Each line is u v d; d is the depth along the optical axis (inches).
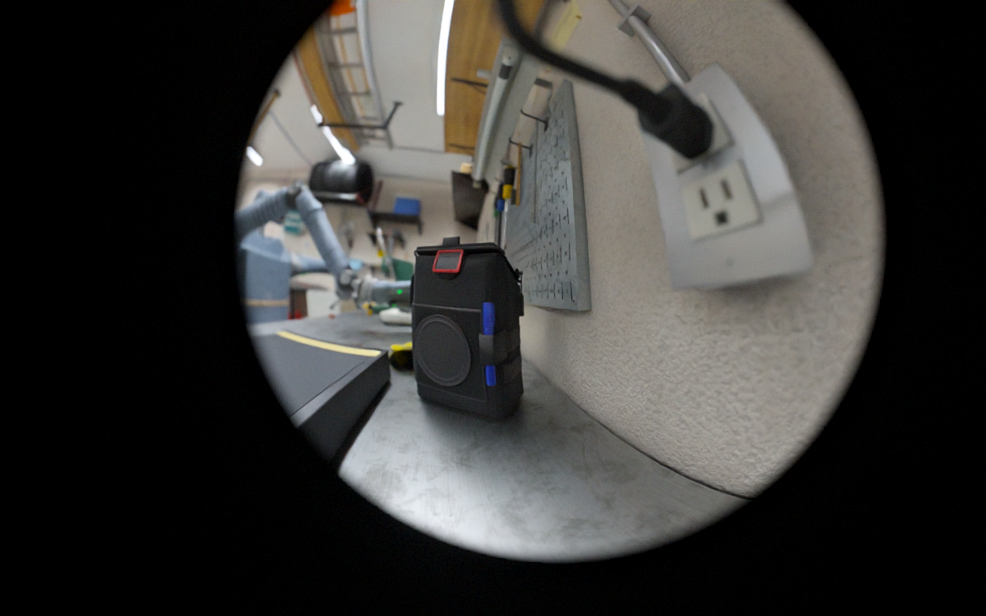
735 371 3.33
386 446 3.39
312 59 15.44
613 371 7.34
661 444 4.36
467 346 7.72
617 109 8.62
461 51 28.76
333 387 3.48
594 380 8.32
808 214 2.36
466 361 7.54
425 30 32.05
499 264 9.06
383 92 47.03
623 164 8.17
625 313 7.32
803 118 2.13
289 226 56.68
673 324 5.37
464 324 8.08
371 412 4.92
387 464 2.58
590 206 10.28
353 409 3.88
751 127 2.31
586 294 9.42
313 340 6.13
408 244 97.26
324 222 16.07
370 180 86.04
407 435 4.49
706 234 3.16
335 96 30.82
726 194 2.89
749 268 2.41
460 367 7.49
